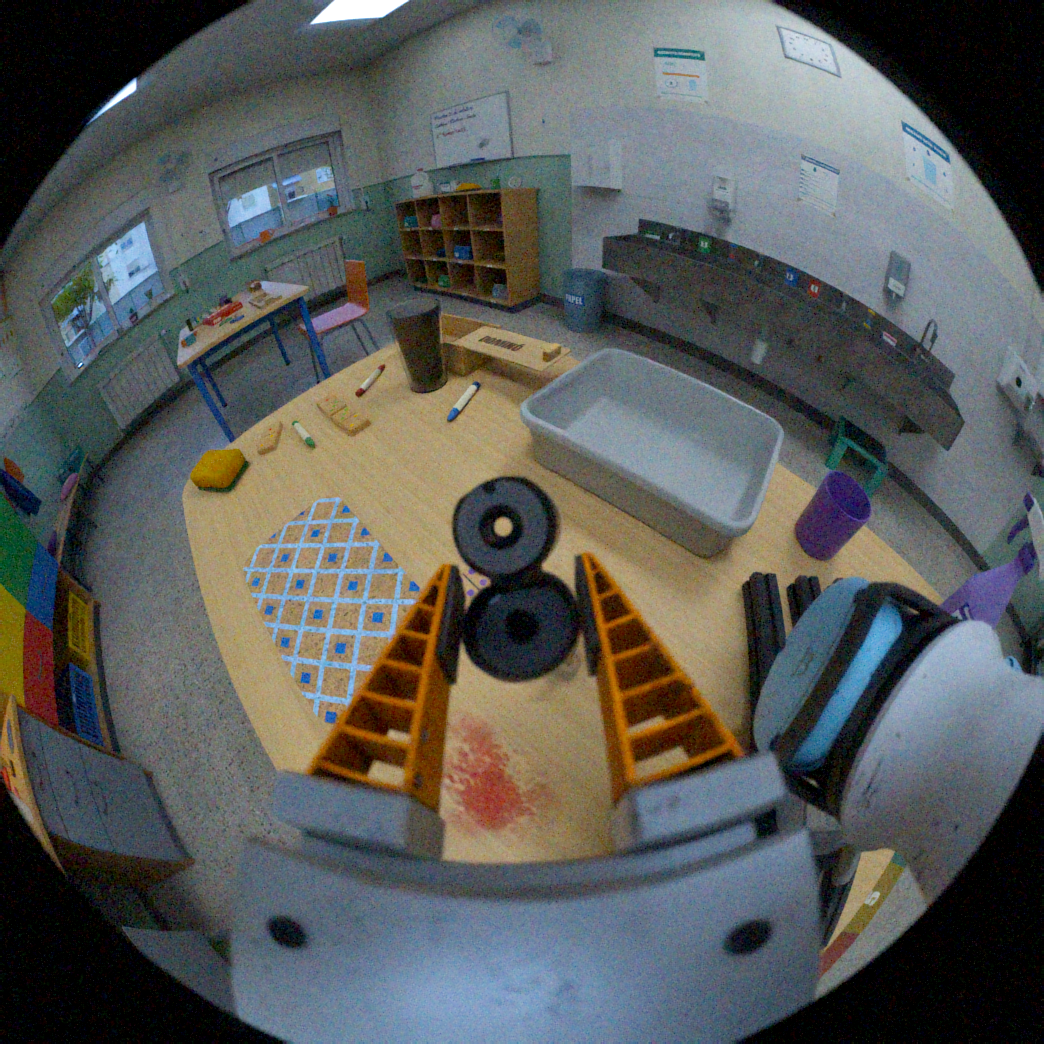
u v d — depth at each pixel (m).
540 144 1.563
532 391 0.564
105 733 0.603
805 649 0.123
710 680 0.284
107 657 0.908
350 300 1.829
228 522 0.438
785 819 0.153
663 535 0.386
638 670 0.078
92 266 0.942
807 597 0.288
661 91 0.836
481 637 0.104
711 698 0.273
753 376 1.770
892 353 0.935
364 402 0.584
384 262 3.376
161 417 2.278
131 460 1.925
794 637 0.142
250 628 0.337
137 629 1.027
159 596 1.143
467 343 0.573
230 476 0.469
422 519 0.420
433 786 0.063
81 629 0.854
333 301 3.241
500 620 0.105
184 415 2.174
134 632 1.016
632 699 0.066
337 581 0.370
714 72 0.538
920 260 0.527
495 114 1.488
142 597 1.135
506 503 0.112
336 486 0.463
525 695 0.294
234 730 0.830
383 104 1.770
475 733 0.275
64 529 1.011
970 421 0.682
